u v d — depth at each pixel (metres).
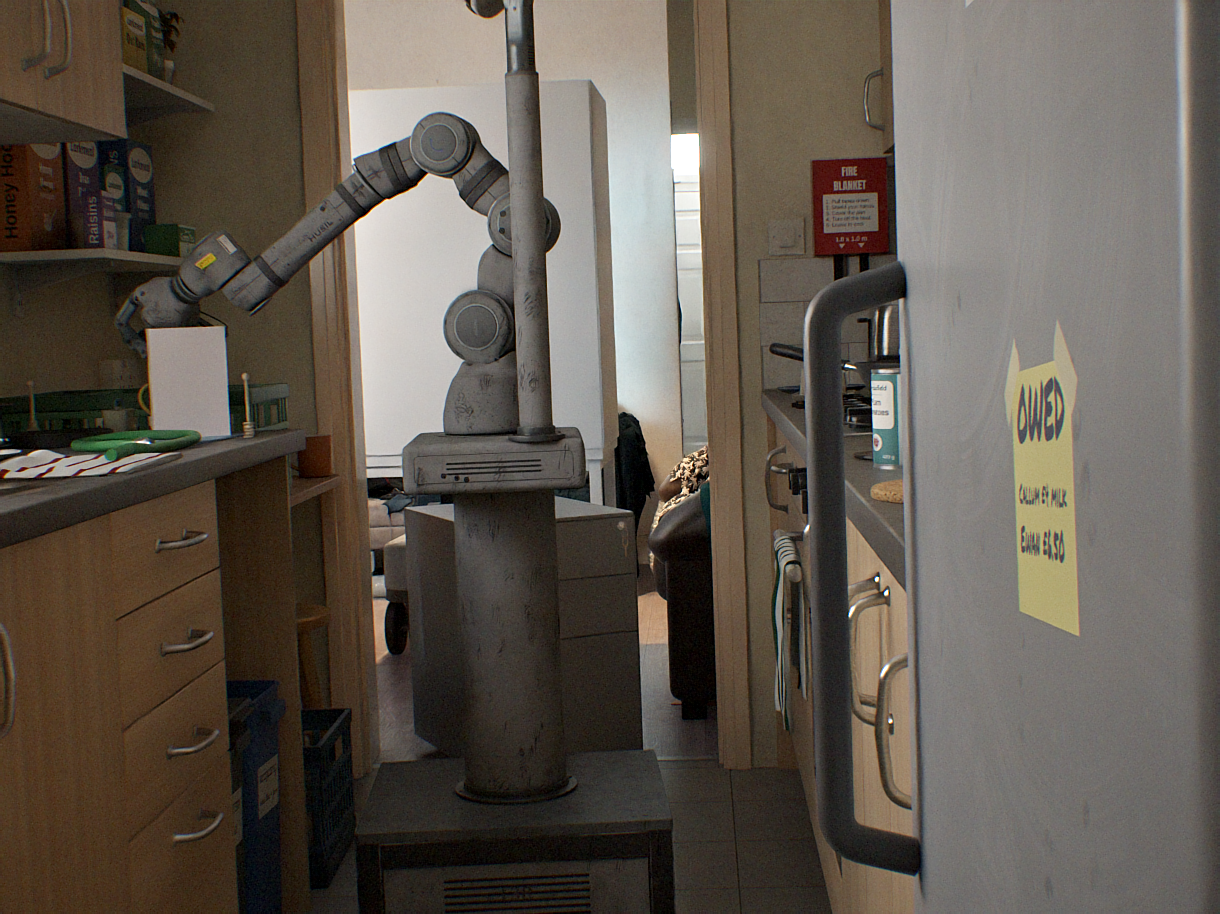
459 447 2.729
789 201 4.147
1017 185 0.612
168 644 2.464
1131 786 0.476
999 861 0.700
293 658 3.268
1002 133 0.638
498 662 2.893
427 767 3.159
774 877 3.414
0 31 2.644
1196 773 0.418
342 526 4.246
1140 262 0.447
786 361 4.169
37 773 1.987
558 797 2.921
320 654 4.284
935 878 0.905
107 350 4.010
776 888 3.348
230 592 3.264
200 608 2.652
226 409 3.046
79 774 2.120
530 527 2.888
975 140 0.698
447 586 4.270
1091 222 0.500
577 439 2.740
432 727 4.459
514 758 2.903
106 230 3.361
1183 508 0.417
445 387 5.226
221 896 2.711
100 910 2.176
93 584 2.191
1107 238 0.482
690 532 4.687
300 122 4.185
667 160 7.785
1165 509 0.431
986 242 0.680
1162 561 0.436
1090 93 0.496
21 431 3.347
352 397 4.279
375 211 5.201
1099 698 0.511
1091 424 0.509
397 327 5.224
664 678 5.358
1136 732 0.468
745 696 4.226
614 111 7.778
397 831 2.761
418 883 2.769
